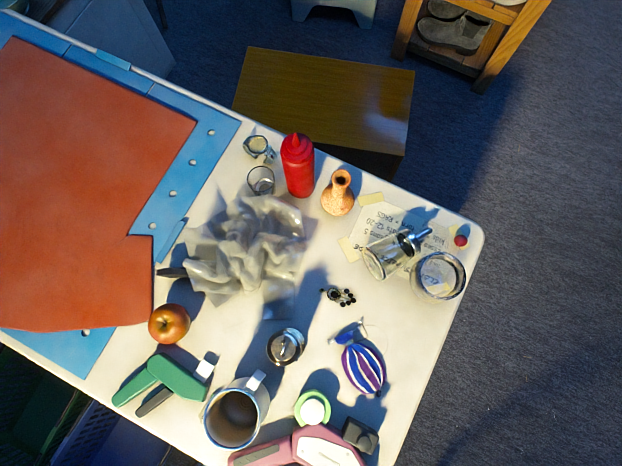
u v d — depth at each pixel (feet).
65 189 2.368
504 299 4.583
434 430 4.231
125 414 2.067
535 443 4.187
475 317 4.534
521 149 5.074
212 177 2.408
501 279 4.644
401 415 2.051
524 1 4.008
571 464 4.130
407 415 2.051
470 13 4.661
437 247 2.278
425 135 5.139
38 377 4.327
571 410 4.267
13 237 2.293
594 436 4.197
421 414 4.274
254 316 2.190
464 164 5.027
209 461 2.004
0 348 3.743
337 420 2.048
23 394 4.365
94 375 2.117
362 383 2.062
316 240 2.299
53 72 2.581
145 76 2.599
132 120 2.484
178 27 5.621
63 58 2.604
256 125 2.497
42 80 2.568
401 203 2.352
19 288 2.215
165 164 2.408
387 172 4.714
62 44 2.657
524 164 5.020
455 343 4.462
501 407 4.283
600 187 4.929
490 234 4.786
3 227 2.310
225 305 2.207
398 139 4.203
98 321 2.165
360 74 4.416
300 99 4.341
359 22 5.466
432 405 4.296
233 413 2.008
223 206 2.359
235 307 2.204
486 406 4.287
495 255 4.719
